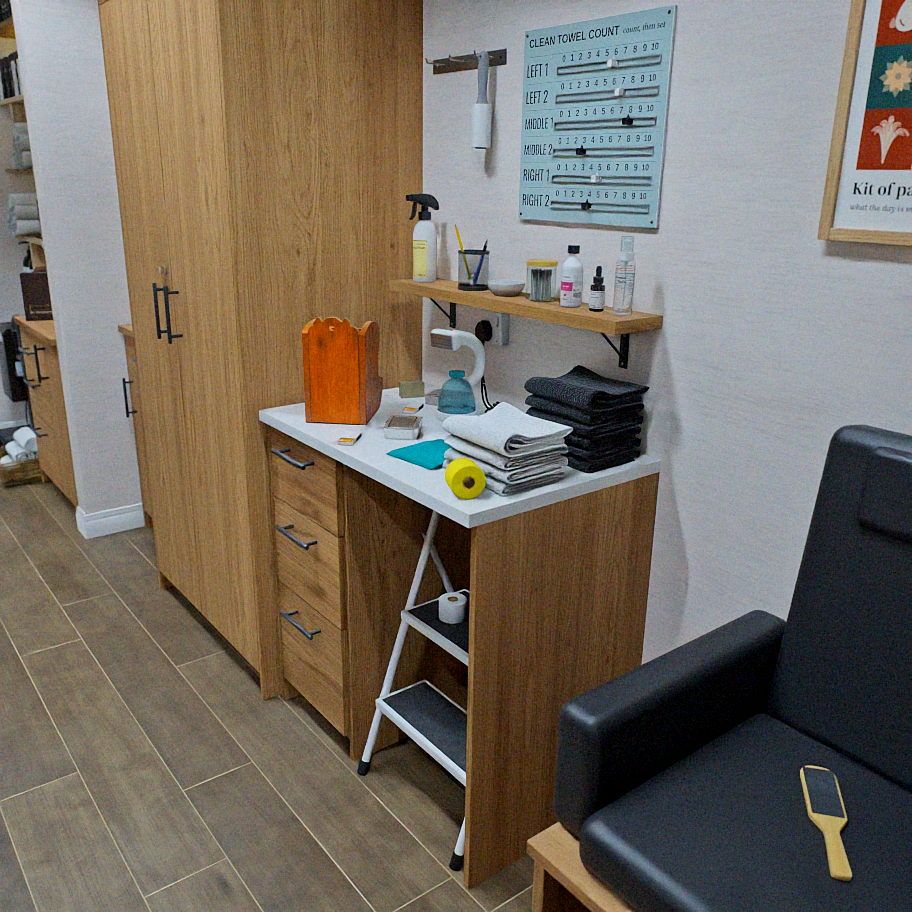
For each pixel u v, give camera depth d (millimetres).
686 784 1383
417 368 2565
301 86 2119
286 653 2459
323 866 1929
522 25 1993
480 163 2198
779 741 1492
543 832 1407
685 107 1684
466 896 1854
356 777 2216
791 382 1609
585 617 1877
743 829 1289
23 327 3854
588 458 1783
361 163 2275
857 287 1476
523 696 1815
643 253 1832
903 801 1352
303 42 2094
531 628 1773
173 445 2775
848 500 1454
